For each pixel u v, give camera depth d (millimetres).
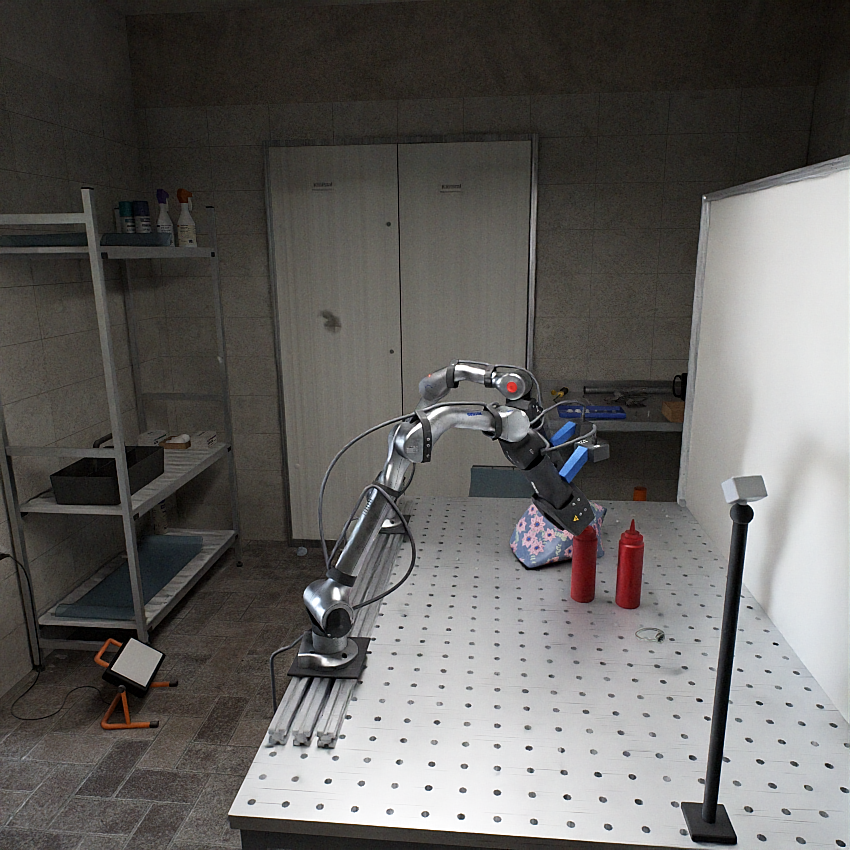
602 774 1062
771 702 1227
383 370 3363
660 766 1077
